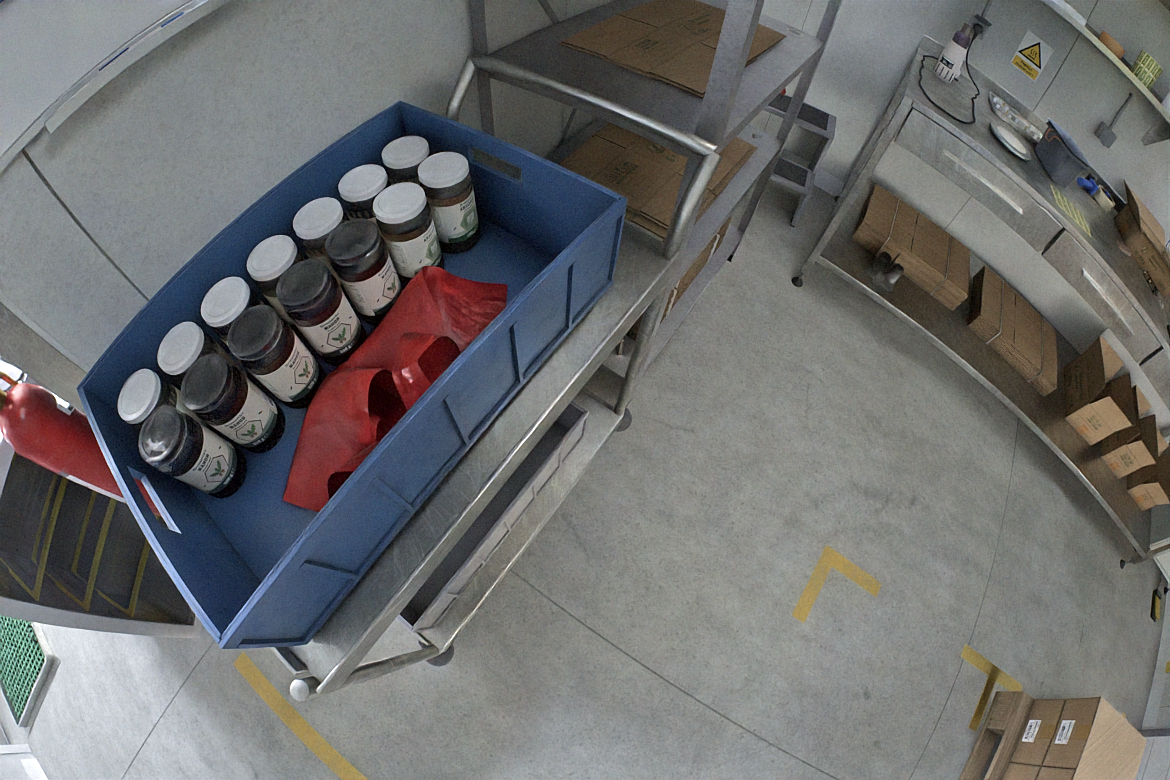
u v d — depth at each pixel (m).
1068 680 1.013
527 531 1.098
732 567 1.264
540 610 1.202
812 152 1.899
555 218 0.596
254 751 0.955
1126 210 0.821
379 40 0.565
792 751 1.032
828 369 1.558
